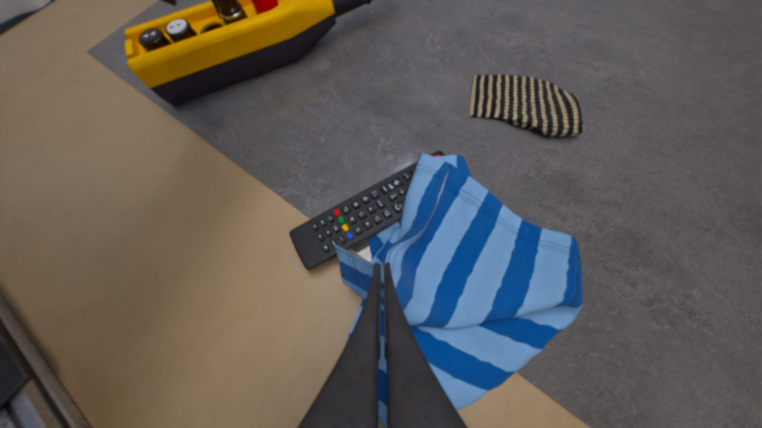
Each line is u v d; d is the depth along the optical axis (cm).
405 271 22.3
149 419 24.1
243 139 34.2
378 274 18.1
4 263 30.7
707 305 23.9
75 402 25.1
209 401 24.3
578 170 29.4
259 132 34.4
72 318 27.9
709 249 25.5
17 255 31.0
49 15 47.5
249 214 30.7
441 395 11.4
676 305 24.0
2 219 32.9
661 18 36.4
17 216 32.9
